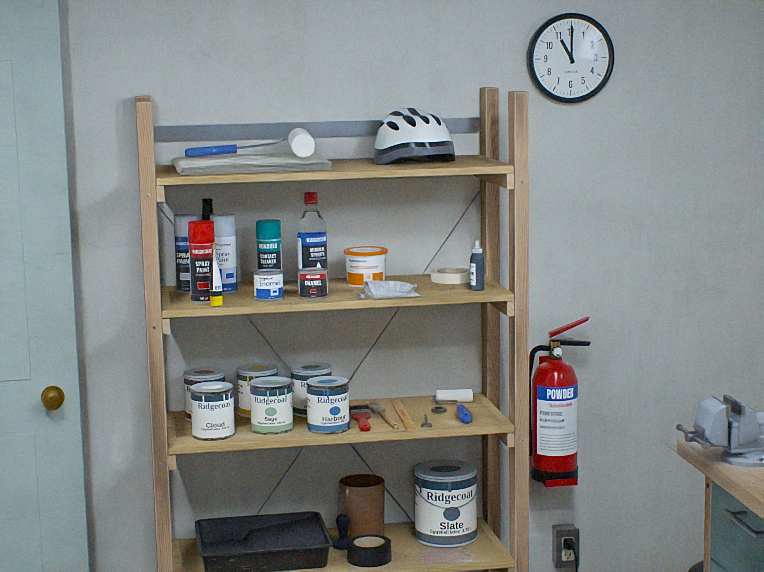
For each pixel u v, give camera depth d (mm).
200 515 3980
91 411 3881
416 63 3873
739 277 4134
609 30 3948
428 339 4007
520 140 3575
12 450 3703
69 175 3768
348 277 3793
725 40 4009
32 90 3571
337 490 4035
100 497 3924
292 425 3691
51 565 3777
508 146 3634
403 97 3883
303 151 3545
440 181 3938
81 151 3763
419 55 3871
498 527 4055
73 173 3769
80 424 3732
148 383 3822
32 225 3624
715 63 4015
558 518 4163
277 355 3942
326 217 3901
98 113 3754
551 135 3970
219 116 3808
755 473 3134
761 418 3204
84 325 3839
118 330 3857
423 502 3866
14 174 3591
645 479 4189
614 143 4004
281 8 3789
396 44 3856
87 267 3815
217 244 3694
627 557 4220
